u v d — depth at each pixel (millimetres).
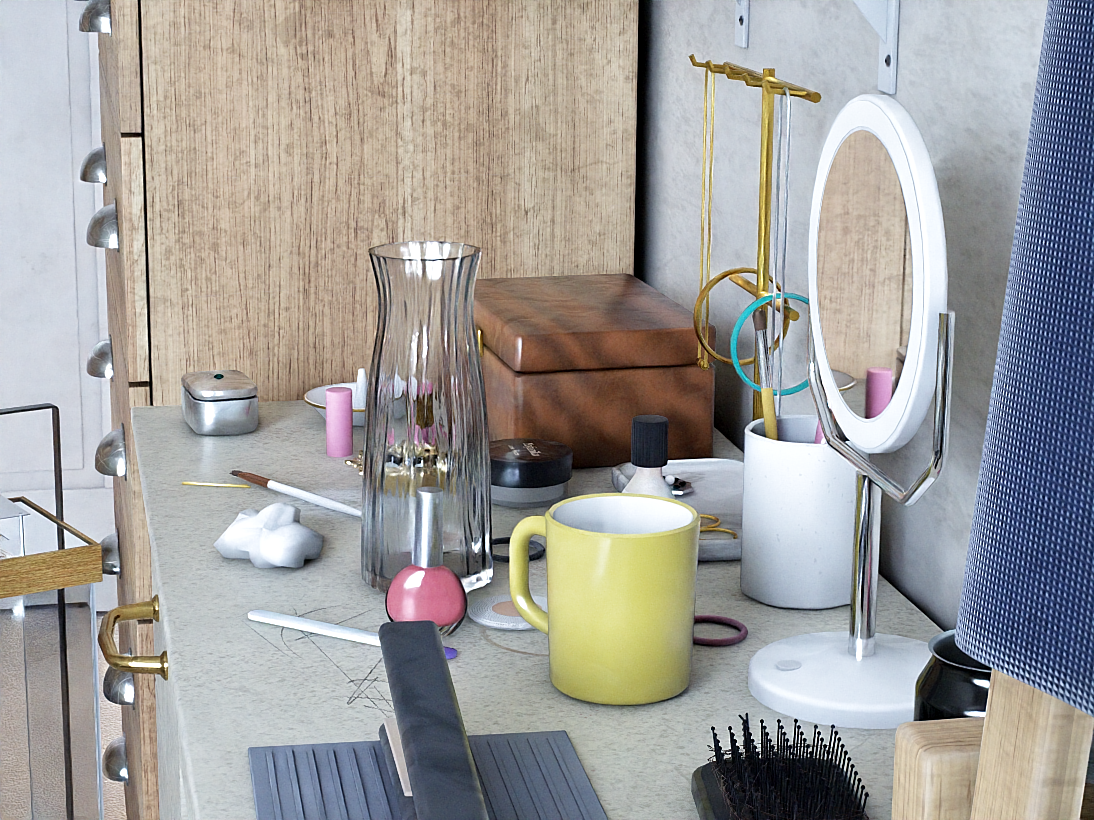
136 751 2217
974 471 1356
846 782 1109
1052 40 609
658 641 1237
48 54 3524
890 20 1451
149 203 1959
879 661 1259
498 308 1765
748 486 1408
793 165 1666
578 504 1285
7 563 2270
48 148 3556
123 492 2310
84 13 2085
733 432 1842
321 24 1954
